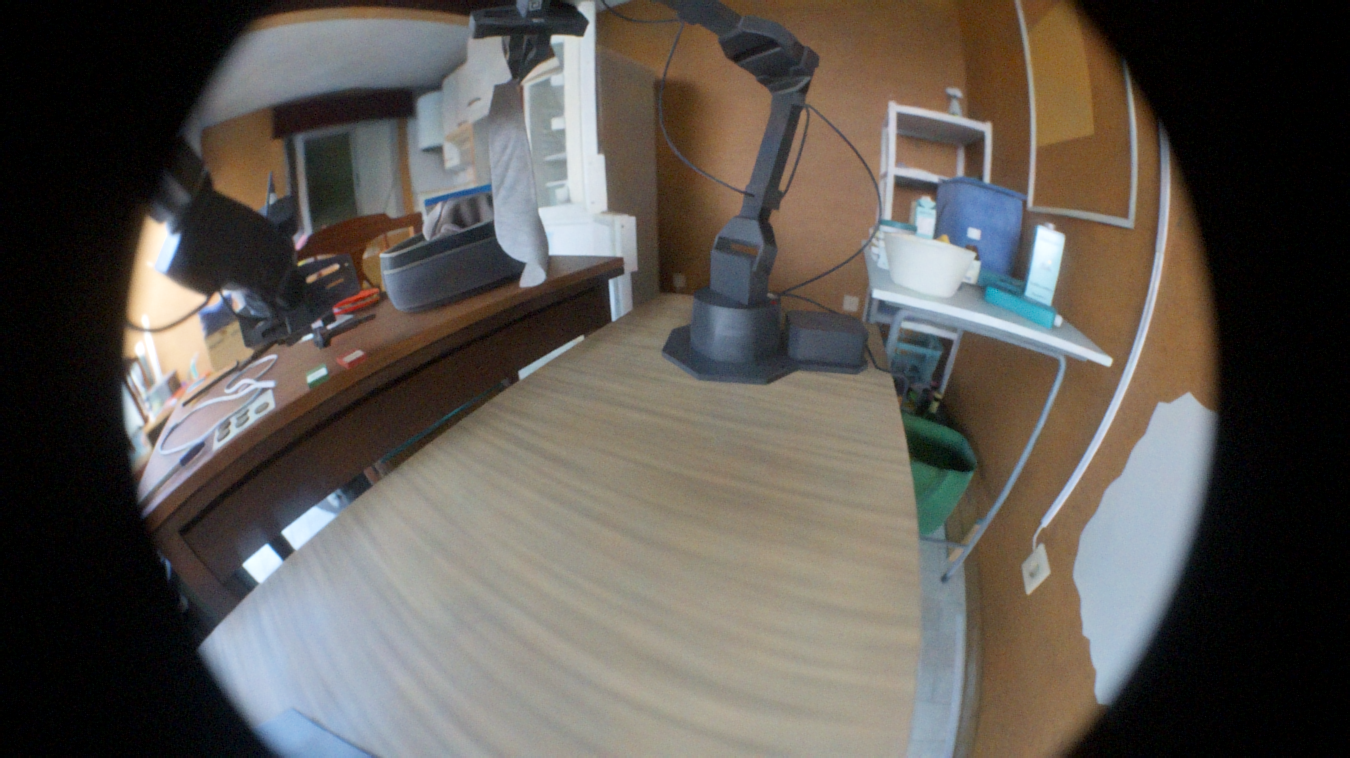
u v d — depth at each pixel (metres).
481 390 0.473
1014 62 0.465
